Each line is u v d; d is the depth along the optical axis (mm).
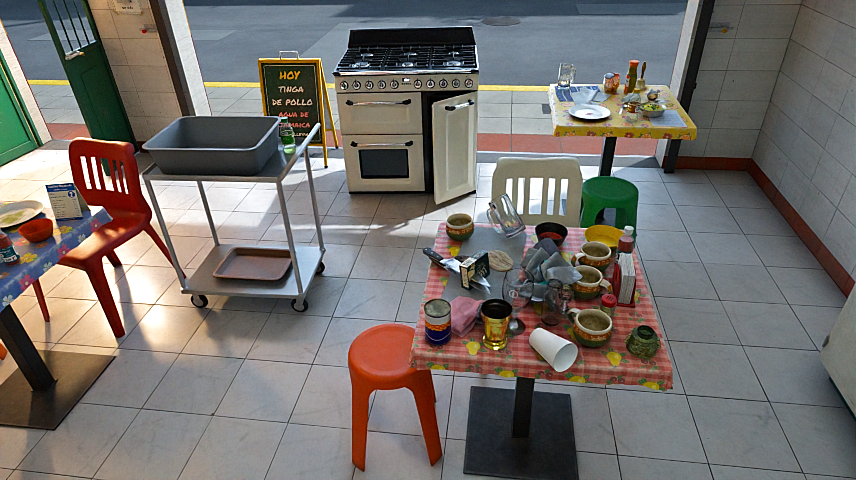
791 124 3400
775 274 2955
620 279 1639
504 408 2257
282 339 2653
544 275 1684
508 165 2396
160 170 2489
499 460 2056
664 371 1429
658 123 2831
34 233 2012
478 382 2388
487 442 2124
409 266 3122
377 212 3643
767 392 2294
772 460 2030
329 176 4113
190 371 2496
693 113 3803
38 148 4743
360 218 3584
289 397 2352
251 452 2129
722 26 3474
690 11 3572
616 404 2266
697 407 2241
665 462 2037
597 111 2985
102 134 4145
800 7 3361
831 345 2220
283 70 4002
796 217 3290
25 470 2095
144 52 4109
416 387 1878
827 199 2986
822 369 2388
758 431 2136
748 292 2837
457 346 1528
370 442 2150
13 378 2483
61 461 2122
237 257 2982
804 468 1999
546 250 1788
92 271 2527
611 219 3461
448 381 2398
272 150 2567
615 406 2258
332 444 2148
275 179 2344
